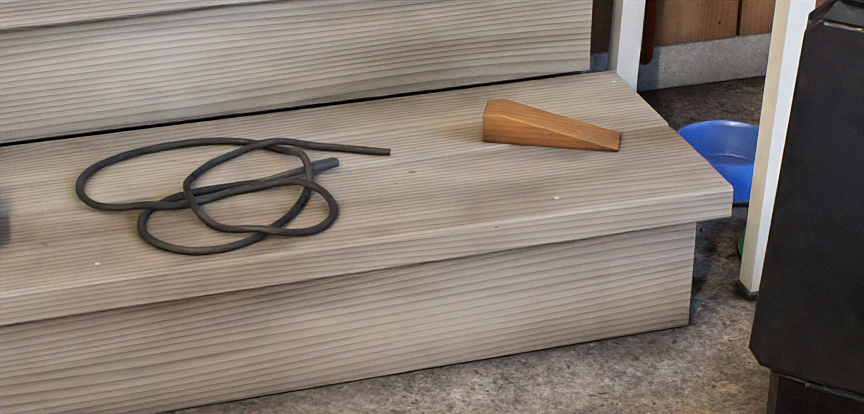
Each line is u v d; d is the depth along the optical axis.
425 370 2.126
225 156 2.156
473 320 2.116
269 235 2.014
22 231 2.016
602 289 2.151
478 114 2.277
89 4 2.129
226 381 2.053
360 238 2.010
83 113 2.206
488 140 2.208
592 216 2.079
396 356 2.106
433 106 2.295
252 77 2.251
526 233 2.062
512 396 2.083
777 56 2.137
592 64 2.726
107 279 1.935
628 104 2.305
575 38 2.360
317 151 2.187
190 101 2.240
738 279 2.285
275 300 2.027
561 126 2.204
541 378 2.115
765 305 1.911
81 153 2.176
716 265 2.337
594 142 2.191
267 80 2.258
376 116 2.269
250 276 1.981
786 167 1.869
